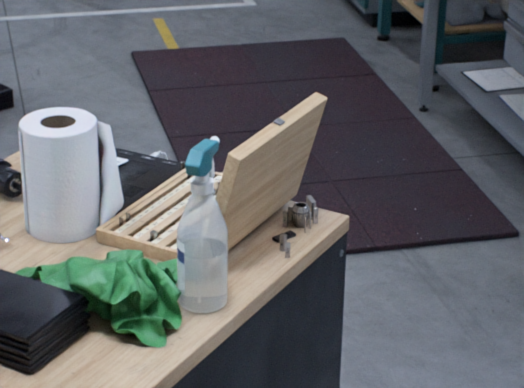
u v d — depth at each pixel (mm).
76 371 1867
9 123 5029
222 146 4802
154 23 6163
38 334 1849
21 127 2167
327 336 2375
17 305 1907
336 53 5749
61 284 1992
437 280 3951
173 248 2159
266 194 2201
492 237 4193
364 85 5393
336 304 2378
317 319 2315
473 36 5341
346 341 3631
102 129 2225
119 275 1939
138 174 2460
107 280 1926
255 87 5357
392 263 4045
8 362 1864
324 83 5409
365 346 3608
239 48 5793
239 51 5757
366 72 5534
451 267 4026
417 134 4928
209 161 1937
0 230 2262
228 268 2149
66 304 1911
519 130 4511
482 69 5055
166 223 2241
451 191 4476
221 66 5579
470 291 3893
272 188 2214
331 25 6169
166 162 2508
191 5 6426
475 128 5041
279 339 2188
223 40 5952
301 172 2320
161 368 1877
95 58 5711
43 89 5362
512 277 3974
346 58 5691
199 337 1954
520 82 4928
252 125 4988
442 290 3896
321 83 5408
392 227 4223
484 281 3949
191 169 1907
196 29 6090
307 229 2280
